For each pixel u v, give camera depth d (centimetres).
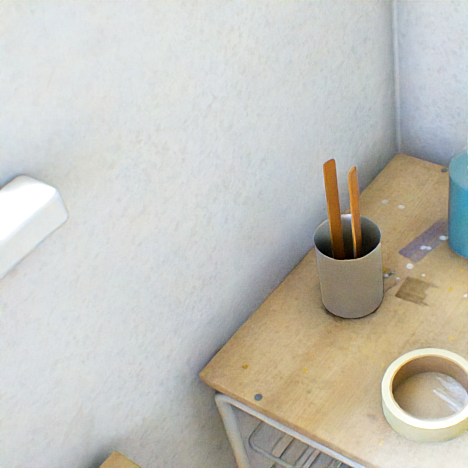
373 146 94.3
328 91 80.6
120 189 58.8
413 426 65.6
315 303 80.1
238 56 65.5
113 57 53.2
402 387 71.5
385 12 85.1
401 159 96.2
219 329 78.4
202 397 80.1
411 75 91.5
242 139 70.4
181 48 59.0
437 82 90.0
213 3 60.2
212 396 81.8
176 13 57.1
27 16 45.5
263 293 83.7
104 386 65.3
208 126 65.5
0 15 43.8
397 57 90.9
